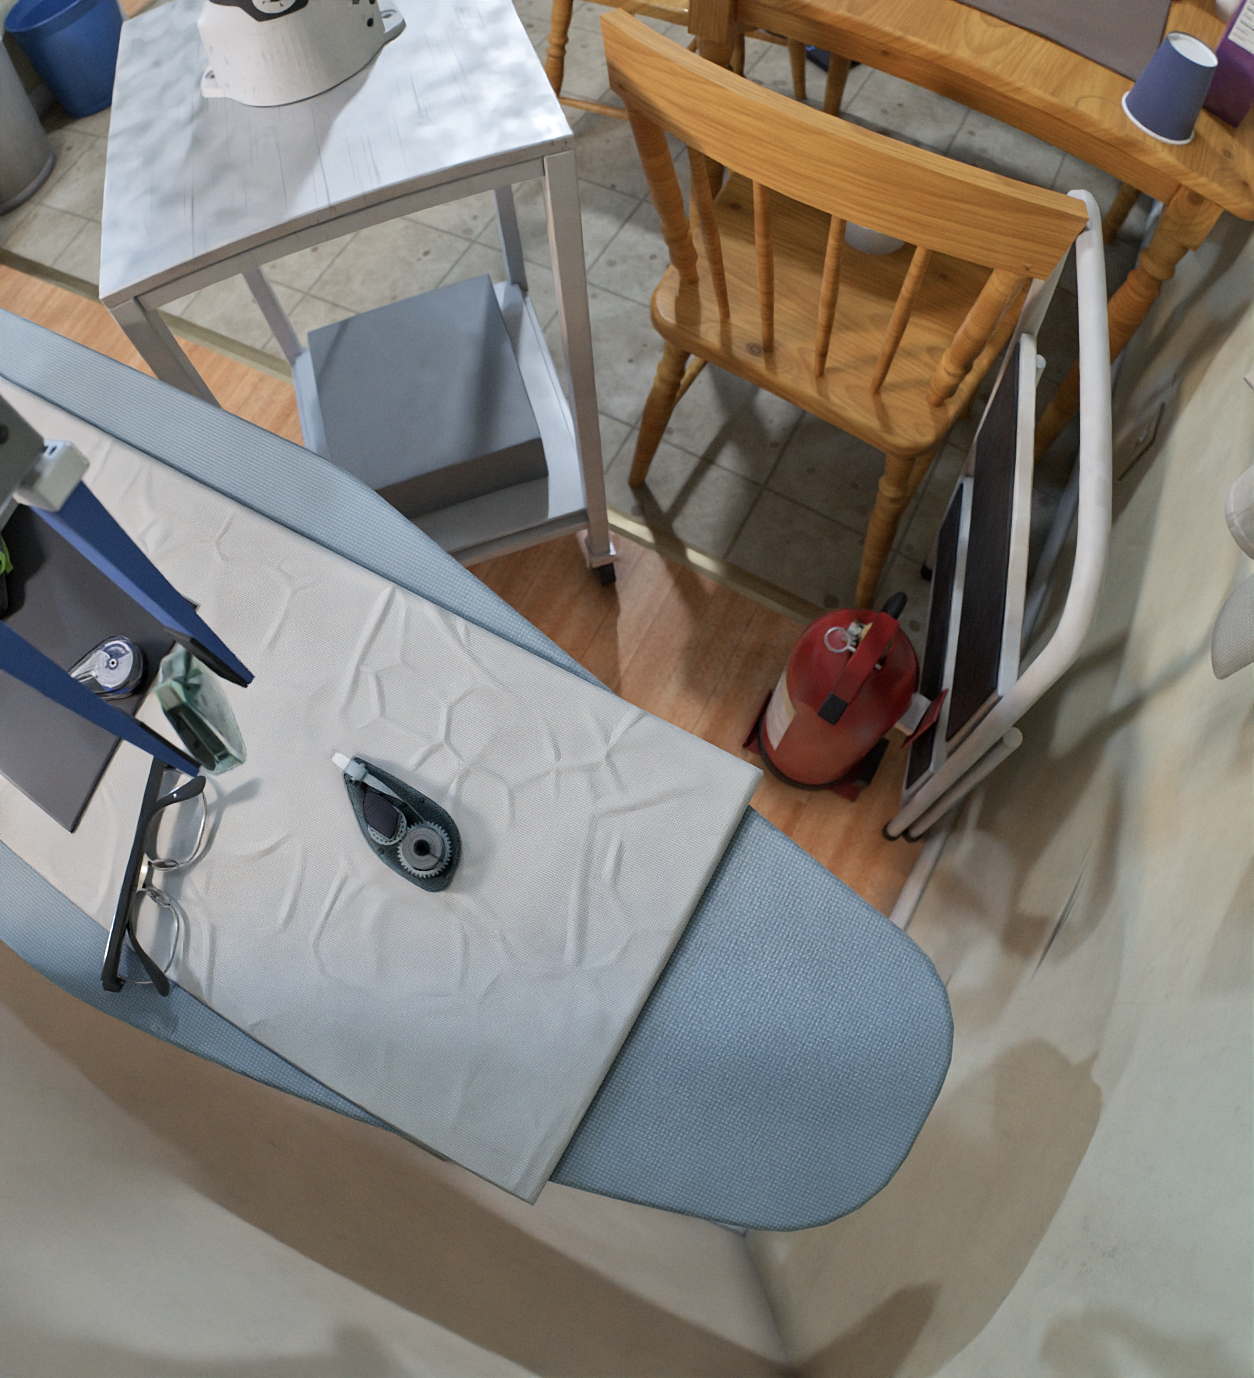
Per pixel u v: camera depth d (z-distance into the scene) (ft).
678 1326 2.293
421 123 2.110
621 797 1.644
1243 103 2.656
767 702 4.641
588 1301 2.205
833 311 2.907
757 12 3.183
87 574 1.742
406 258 5.392
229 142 2.113
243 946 1.560
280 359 5.189
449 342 3.994
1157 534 3.070
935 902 3.847
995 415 3.091
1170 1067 1.468
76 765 1.635
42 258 5.504
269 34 1.940
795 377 3.469
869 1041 1.543
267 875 1.595
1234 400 2.712
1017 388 2.800
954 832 4.145
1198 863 1.768
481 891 1.597
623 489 4.959
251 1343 1.211
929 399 3.413
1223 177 2.690
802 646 3.501
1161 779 2.170
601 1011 1.541
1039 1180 1.697
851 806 4.528
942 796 3.535
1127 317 3.646
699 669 4.702
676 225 3.145
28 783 1.622
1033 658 4.210
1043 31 2.852
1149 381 4.092
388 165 2.067
